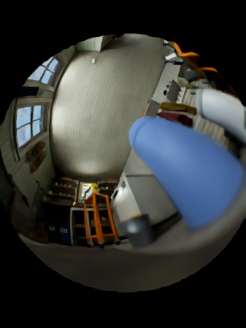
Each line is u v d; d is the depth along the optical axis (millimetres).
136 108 1759
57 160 1821
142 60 777
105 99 1403
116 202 1329
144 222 456
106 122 1771
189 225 207
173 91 875
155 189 1081
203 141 227
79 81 882
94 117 1592
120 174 3082
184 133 309
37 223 445
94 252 321
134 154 2301
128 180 1068
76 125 1536
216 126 459
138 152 663
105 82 1118
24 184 508
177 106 882
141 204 797
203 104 229
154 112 1482
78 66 551
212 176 157
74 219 1262
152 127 490
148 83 1339
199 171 204
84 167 2335
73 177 2364
